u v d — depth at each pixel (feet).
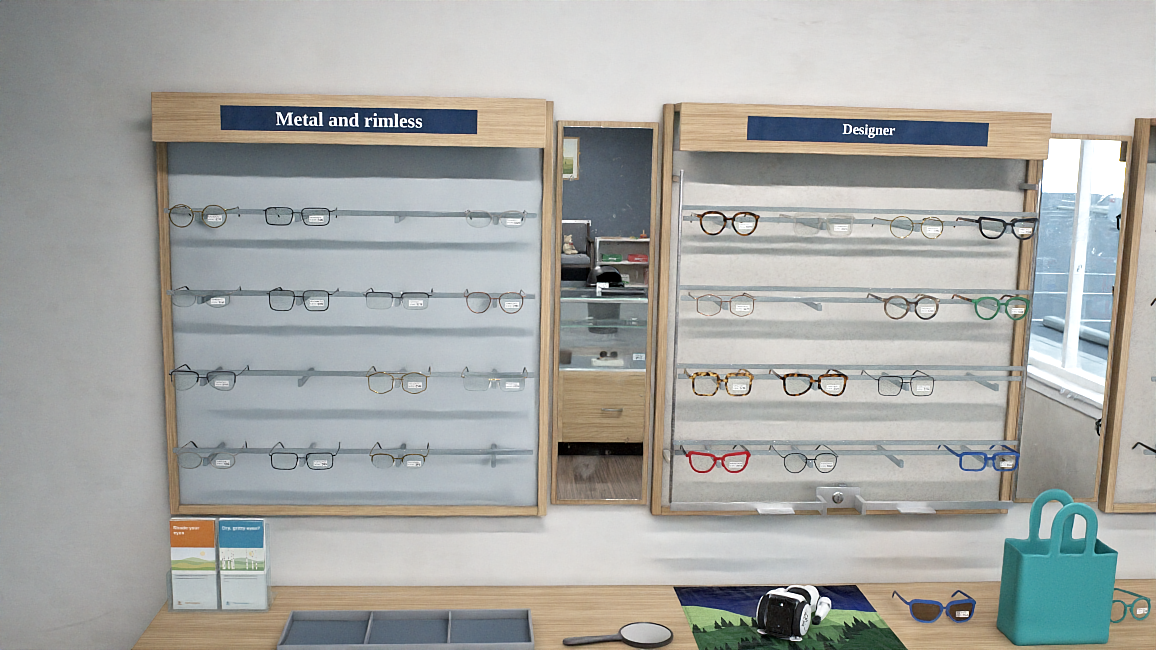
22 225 7.934
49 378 8.120
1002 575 7.855
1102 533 8.823
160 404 8.200
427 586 8.526
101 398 8.167
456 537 8.499
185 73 7.838
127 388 8.167
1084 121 8.282
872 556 8.731
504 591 8.464
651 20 7.976
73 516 8.294
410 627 7.741
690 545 8.624
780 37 8.050
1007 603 7.783
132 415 8.201
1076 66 8.213
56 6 7.710
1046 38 8.166
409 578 8.529
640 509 8.553
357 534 8.449
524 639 7.593
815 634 7.796
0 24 7.705
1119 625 8.000
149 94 7.845
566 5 7.924
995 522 8.750
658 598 8.390
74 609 8.409
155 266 8.039
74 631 8.437
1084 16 8.157
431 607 8.140
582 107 8.045
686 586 8.631
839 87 8.133
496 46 7.940
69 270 8.005
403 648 7.311
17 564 8.327
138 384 8.167
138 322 8.095
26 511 8.267
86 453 8.225
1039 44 8.170
